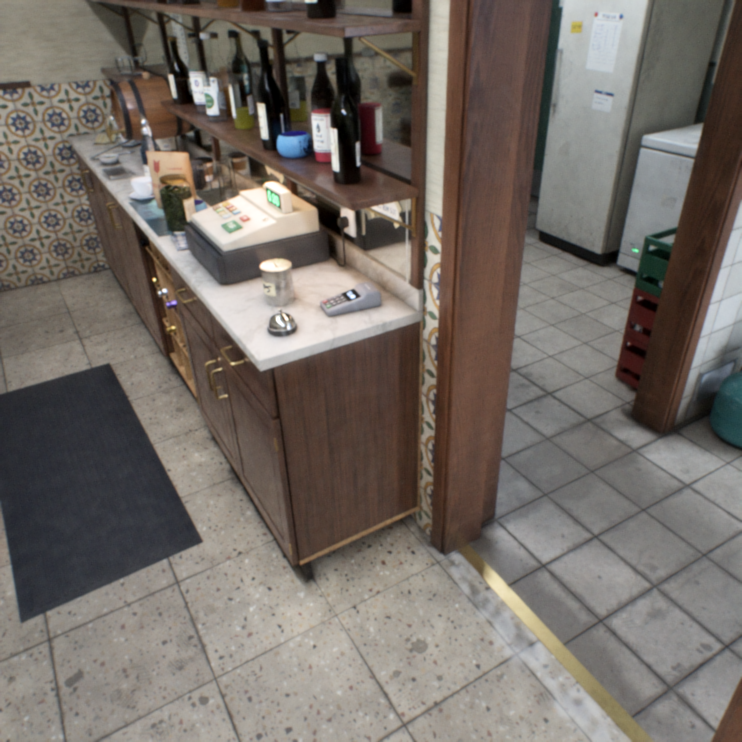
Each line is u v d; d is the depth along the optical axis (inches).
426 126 61.50
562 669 72.54
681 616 78.02
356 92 70.50
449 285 65.55
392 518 87.18
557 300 151.75
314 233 82.53
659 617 77.96
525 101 60.75
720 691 70.11
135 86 117.40
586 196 163.33
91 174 143.14
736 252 93.73
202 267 84.73
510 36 54.44
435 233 65.81
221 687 71.86
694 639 75.40
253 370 69.81
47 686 72.76
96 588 83.86
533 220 199.69
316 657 74.57
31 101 149.67
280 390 67.04
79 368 131.37
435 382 75.03
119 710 70.09
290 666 73.72
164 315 122.64
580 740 66.03
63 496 98.89
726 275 95.30
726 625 76.88
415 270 69.64
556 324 141.65
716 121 84.26
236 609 80.48
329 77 74.80
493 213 62.65
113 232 139.79
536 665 73.02
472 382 72.88
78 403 120.37
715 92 83.32
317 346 66.89
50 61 148.08
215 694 71.20
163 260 105.77
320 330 68.92
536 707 68.97
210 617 79.62
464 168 58.36
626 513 92.60
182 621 79.27
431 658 74.05
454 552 87.23
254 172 106.61
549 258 173.55
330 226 86.75
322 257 84.75
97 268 174.30
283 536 81.16
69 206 163.77
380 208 73.31
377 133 69.19
